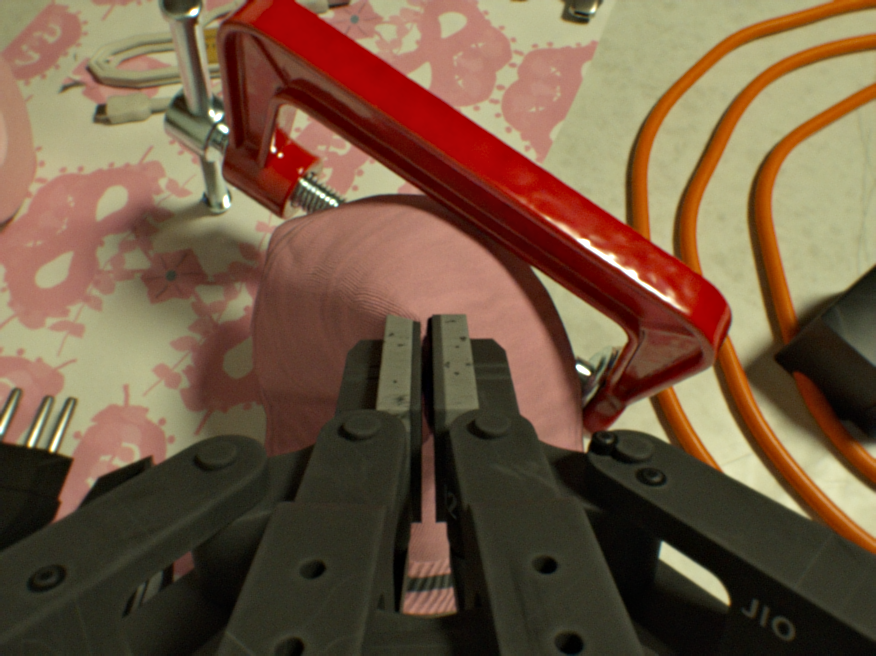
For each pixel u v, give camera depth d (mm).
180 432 233
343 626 60
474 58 300
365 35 306
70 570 72
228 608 92
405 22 307
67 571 72
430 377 131
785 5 316
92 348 245
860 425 229
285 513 73
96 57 293
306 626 60
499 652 58
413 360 116
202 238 264
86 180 274
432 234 159
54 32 307
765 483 228
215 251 261
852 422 233
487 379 118
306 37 156
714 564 77
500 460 90
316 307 157
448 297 142
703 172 271
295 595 63
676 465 89
